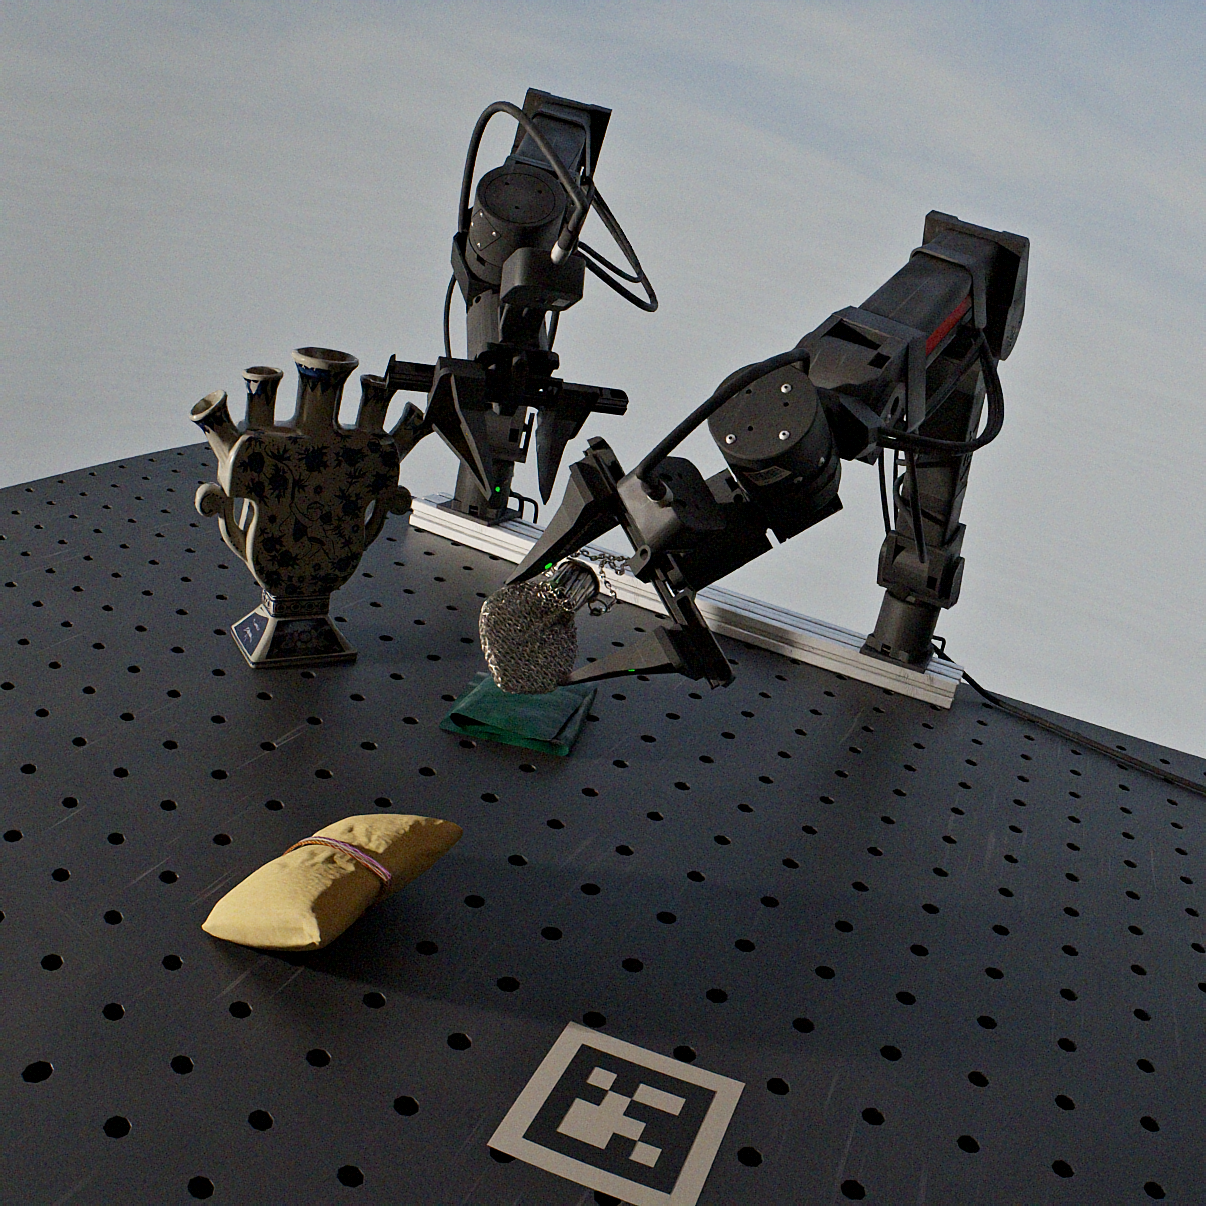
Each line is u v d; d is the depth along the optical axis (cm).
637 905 56.9
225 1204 26.3
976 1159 46.7
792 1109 46.0
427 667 73.8
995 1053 55.2
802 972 56.5
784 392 53.2
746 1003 52.3
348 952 43.4
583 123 80.8
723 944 56.4
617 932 53.9
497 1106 39.0
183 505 81.9
